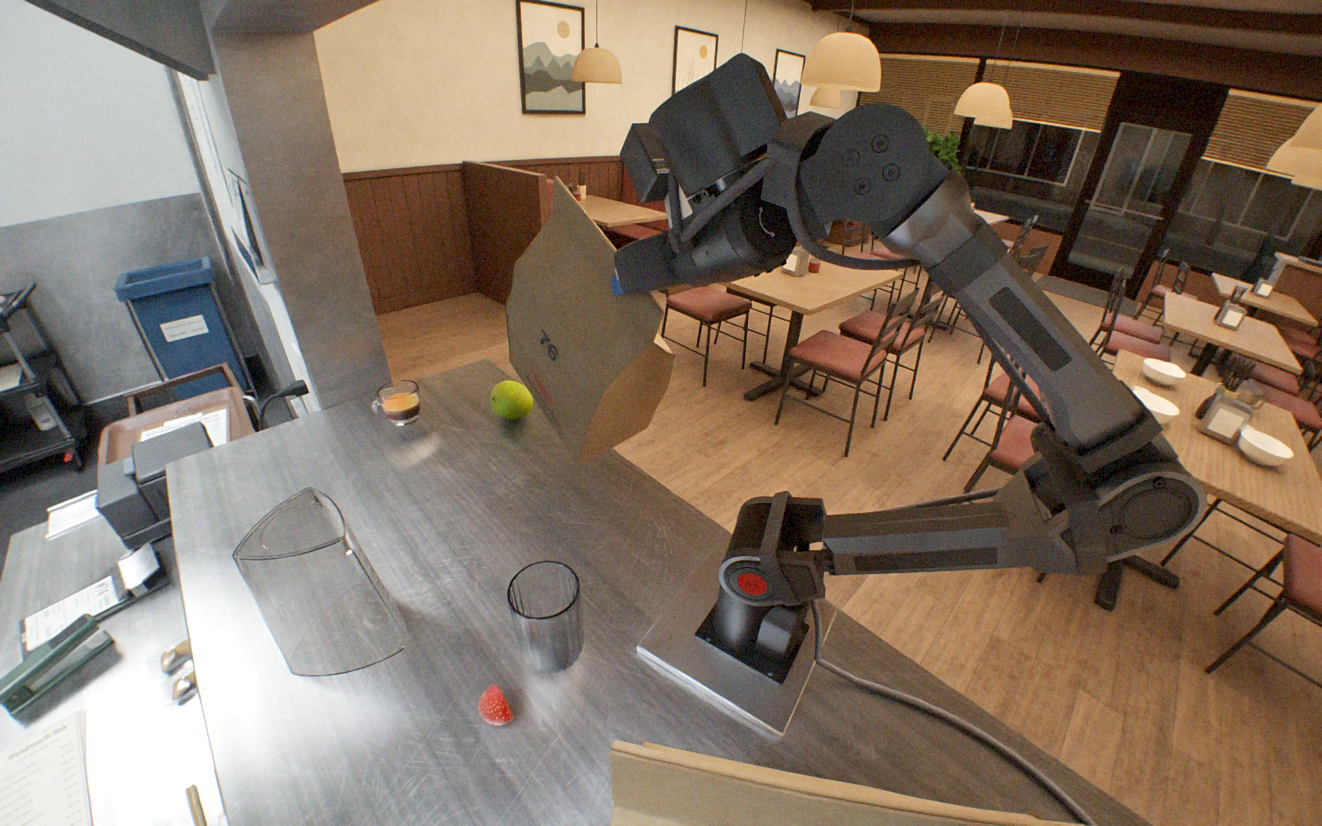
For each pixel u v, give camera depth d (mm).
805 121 267
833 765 418
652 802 159
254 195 644
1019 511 345
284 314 853
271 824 345
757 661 486
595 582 574
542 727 434
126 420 1206
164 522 820
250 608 506
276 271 705
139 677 617
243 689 432
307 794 367
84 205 2063
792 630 451
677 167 290
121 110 2016
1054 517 312
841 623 544
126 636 665
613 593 563
